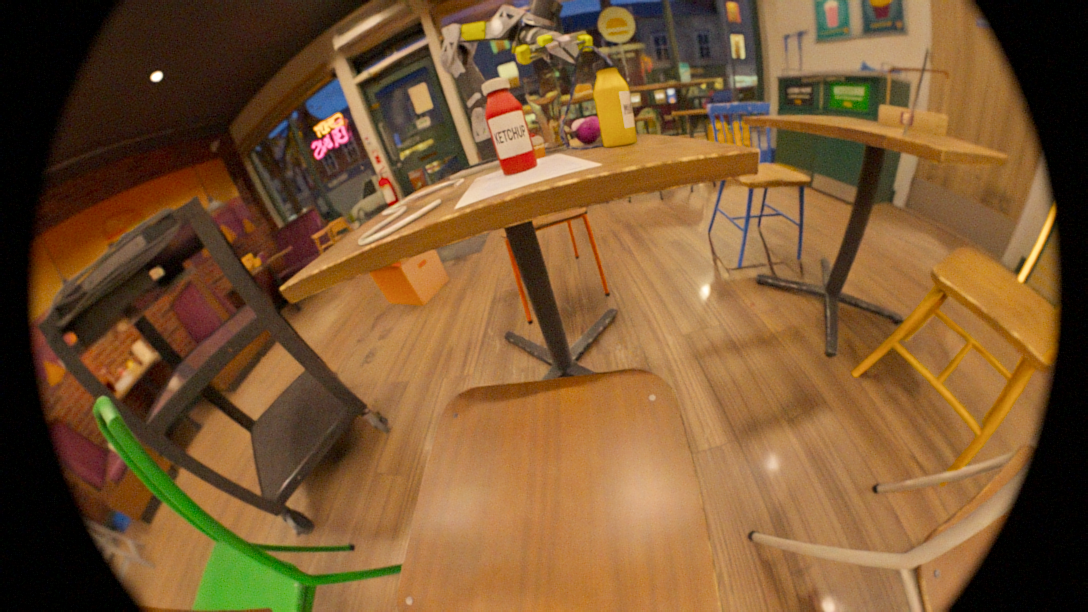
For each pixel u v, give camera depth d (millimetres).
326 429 698
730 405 643
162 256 375
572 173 264
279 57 1453
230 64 1031
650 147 319
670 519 201
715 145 260
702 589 132
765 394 621
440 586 179
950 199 575
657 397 331
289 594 136
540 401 381
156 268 262
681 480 232
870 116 854
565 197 247
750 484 448
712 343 849
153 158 958
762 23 1548
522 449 320
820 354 628
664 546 180
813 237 1133
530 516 242
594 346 1015
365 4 1465
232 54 951
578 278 1448
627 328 1044
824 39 1094
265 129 2078
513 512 249
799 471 411
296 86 1784
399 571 320
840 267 660
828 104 1163
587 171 255
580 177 238
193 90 897
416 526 243
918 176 802
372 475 714
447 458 327
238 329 495
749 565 302
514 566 195
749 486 446
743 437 552
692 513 198
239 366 1462
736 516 403
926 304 274
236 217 2213
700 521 188
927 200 775
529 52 372
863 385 472
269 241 2762
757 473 461
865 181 469
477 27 423
